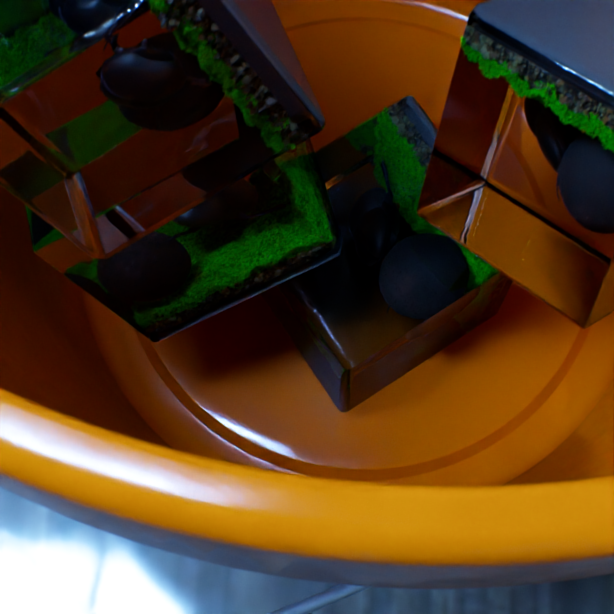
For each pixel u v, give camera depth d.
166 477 0.143
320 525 0.141
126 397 0.419
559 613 0.409
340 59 0.453
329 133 0.446
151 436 0.385
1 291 0.320
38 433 0.144
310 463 0.416
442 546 0.141
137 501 0.142
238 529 0.142
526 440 0.421
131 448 0.143
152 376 0.427
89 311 0.429
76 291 0.421
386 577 0.158
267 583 0.412
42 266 0.385
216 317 0.429
